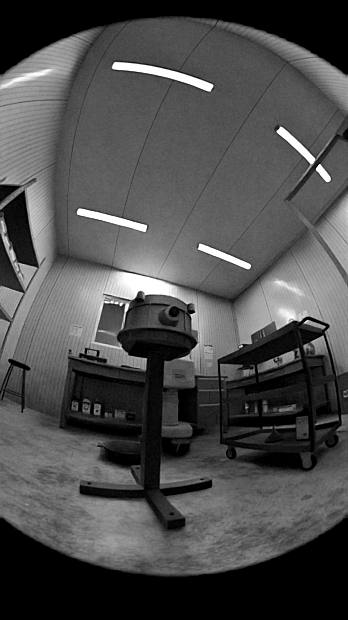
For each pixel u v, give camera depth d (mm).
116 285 3338
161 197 2305
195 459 921
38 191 1597
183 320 806
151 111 1250
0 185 792
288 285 2816
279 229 2594
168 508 271
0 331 1499
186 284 3978
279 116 1070
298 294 2558
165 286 3807
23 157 959
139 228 2684
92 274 3249
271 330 2970
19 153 861
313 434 438
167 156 1785
